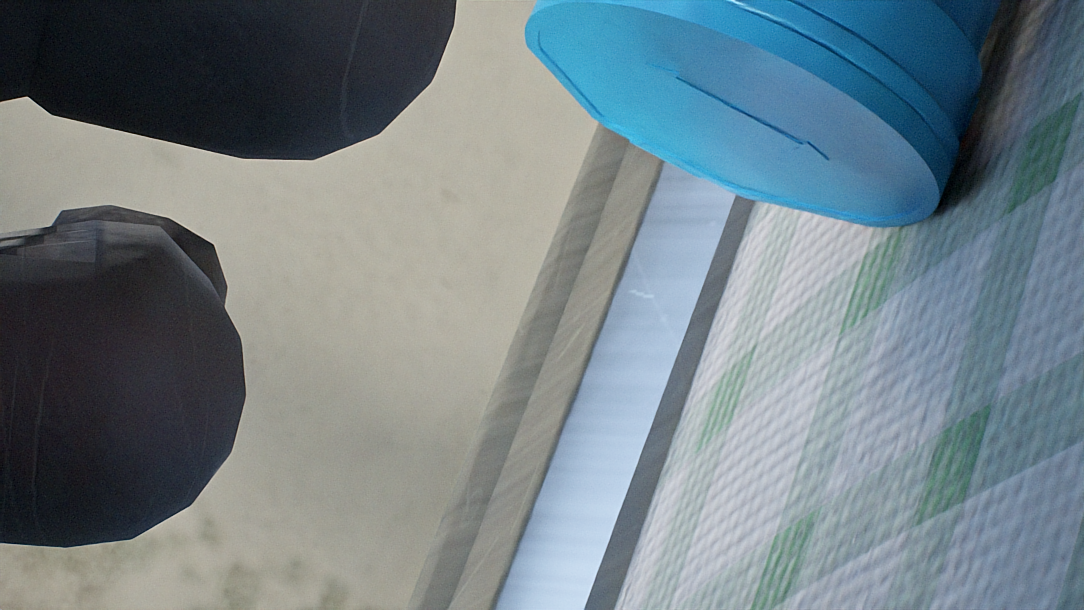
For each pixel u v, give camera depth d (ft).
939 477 0.684
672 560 0.848
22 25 0.298
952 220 0.763
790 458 0.794
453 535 1.071
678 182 1.044
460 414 3.358
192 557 3.198
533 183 3.478
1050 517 0.611
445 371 3.367
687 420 0.903
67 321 0.319
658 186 1.049
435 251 3.408
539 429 1.042
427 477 3.321
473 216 3.438
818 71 0.718
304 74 0.302
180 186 3.321
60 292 0.320
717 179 0.827
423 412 3.343
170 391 0.323
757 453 0.822
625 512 0.966
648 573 0.865
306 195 3.372
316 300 3.338
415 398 3.345
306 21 0.300
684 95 0.775
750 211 0.996
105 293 0.322
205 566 3.200
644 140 0.823
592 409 1.006
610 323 1.024
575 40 0.772
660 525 0.877
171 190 3.316
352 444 3.301
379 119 0.313
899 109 0.730
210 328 0.328
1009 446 0.652
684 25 0.724
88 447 0.320
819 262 0.852
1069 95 0.723
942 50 0.742
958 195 0.768
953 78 0.748
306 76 0.303
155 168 3.317
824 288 0.836
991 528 0.639
